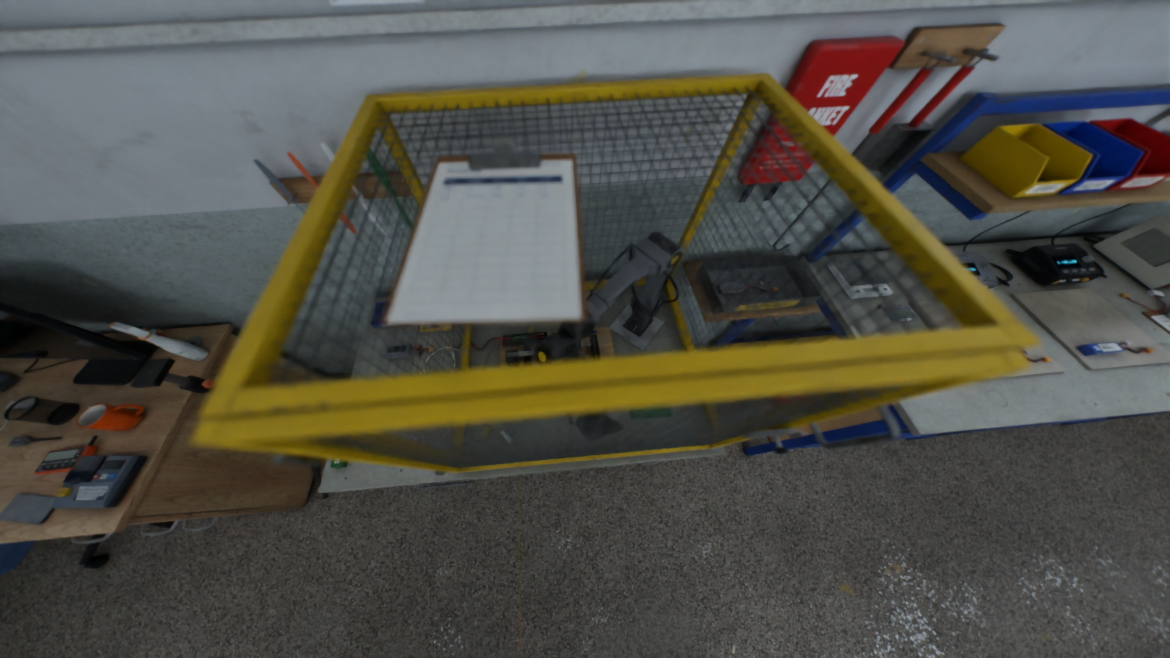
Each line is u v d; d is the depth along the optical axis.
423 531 1.458
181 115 0.591
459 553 1.412
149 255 0.889
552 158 0.444
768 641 1.249
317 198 0.391
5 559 1.057
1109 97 0.671
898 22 0.559
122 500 0.893
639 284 1.103
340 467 0.826
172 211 0.770
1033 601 1.301
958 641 1.242
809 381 0.259
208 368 1.121
